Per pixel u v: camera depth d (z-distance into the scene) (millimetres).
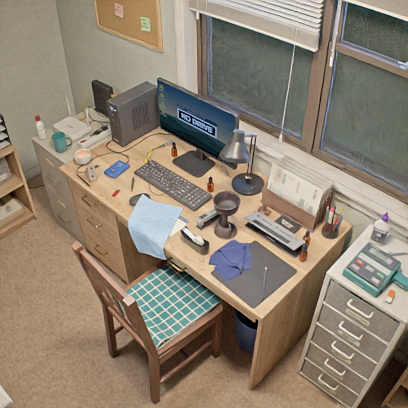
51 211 3353
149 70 2708
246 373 2421
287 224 2166
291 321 2235
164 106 2464
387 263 1770
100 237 2699
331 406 2262
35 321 2665
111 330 2334
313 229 2147
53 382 2380
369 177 2105
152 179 2408
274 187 2214
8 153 2837
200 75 2552
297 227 2150
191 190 2345
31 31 3025
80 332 2615
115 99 2511
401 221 1941
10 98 3161
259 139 2385
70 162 2558
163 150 2621
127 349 2536
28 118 3358
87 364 2465
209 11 2178
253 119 2454
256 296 1888
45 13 3034
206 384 2379
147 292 2257
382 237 1888
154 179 2416
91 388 2360
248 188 2347
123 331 2622
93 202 2501
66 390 2348
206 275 1975
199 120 2318
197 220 2138
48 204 3408
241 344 2489
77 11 2915
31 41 3064
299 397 2308
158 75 2673
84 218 2732
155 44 2528
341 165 2173
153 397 2251
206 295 2241
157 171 2452
